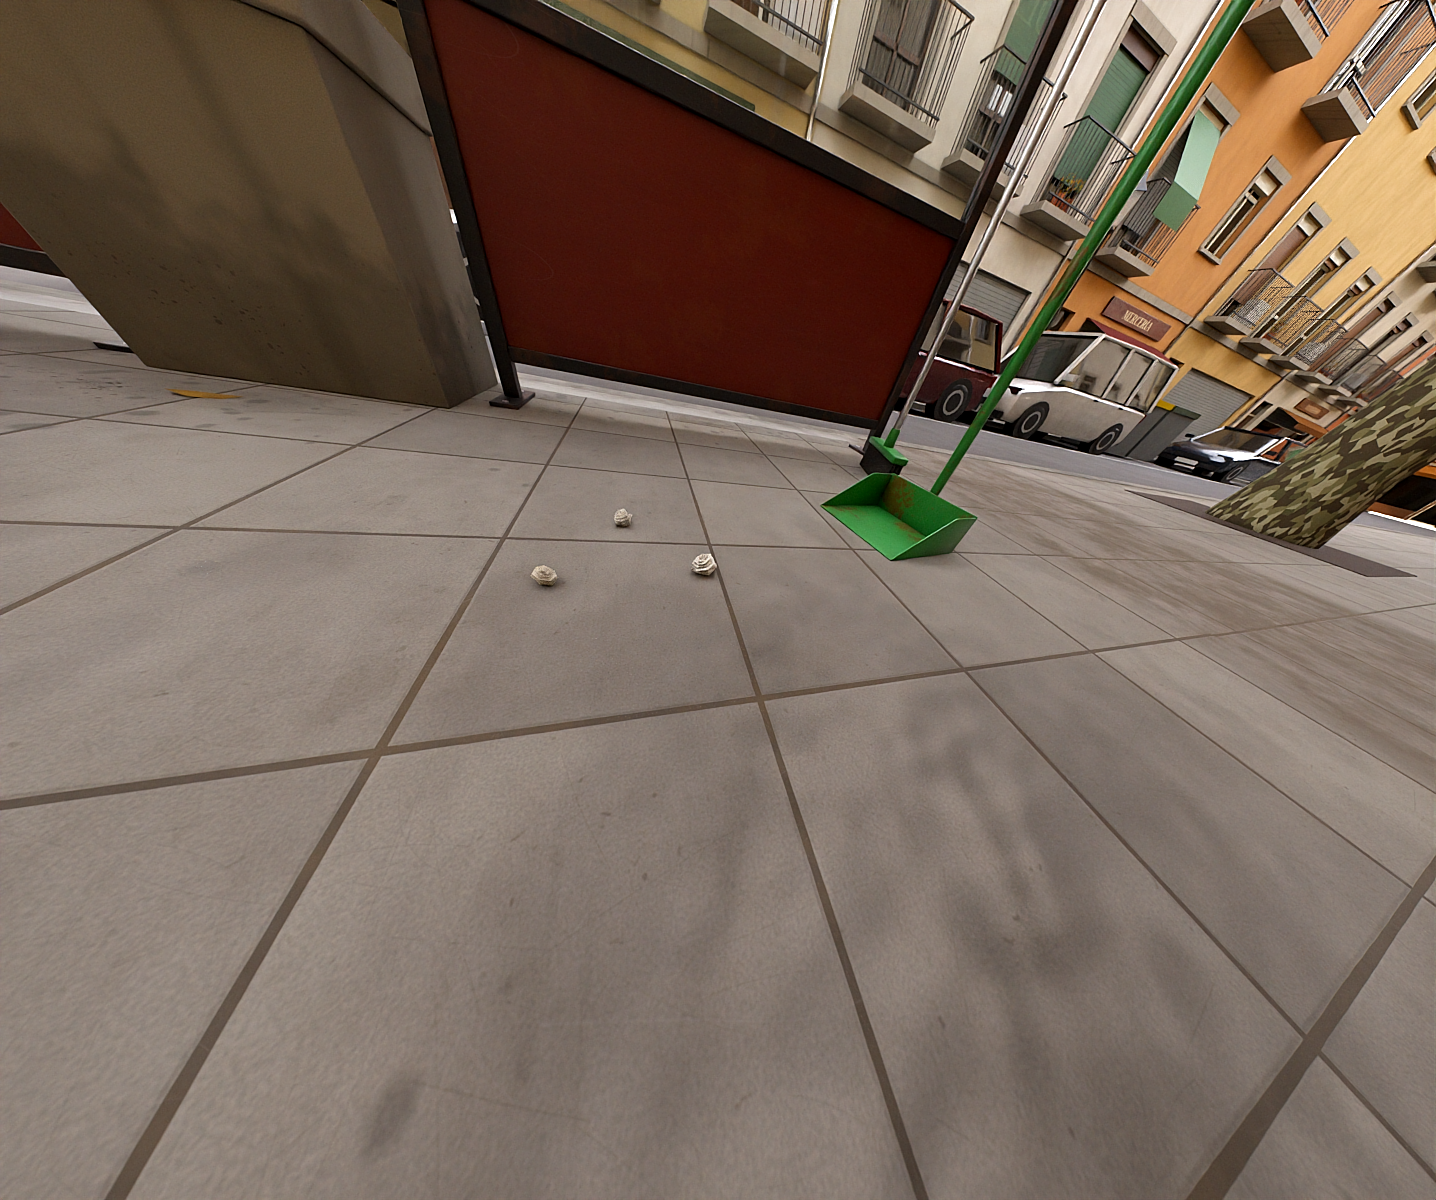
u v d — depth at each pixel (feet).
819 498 2.643
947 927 0.674
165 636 0.810
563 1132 0.429
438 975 0.504
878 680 1.185
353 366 2.235
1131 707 1.357
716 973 0.562
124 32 1.386
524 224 2.374
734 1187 0.423
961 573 2.061
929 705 1.141
